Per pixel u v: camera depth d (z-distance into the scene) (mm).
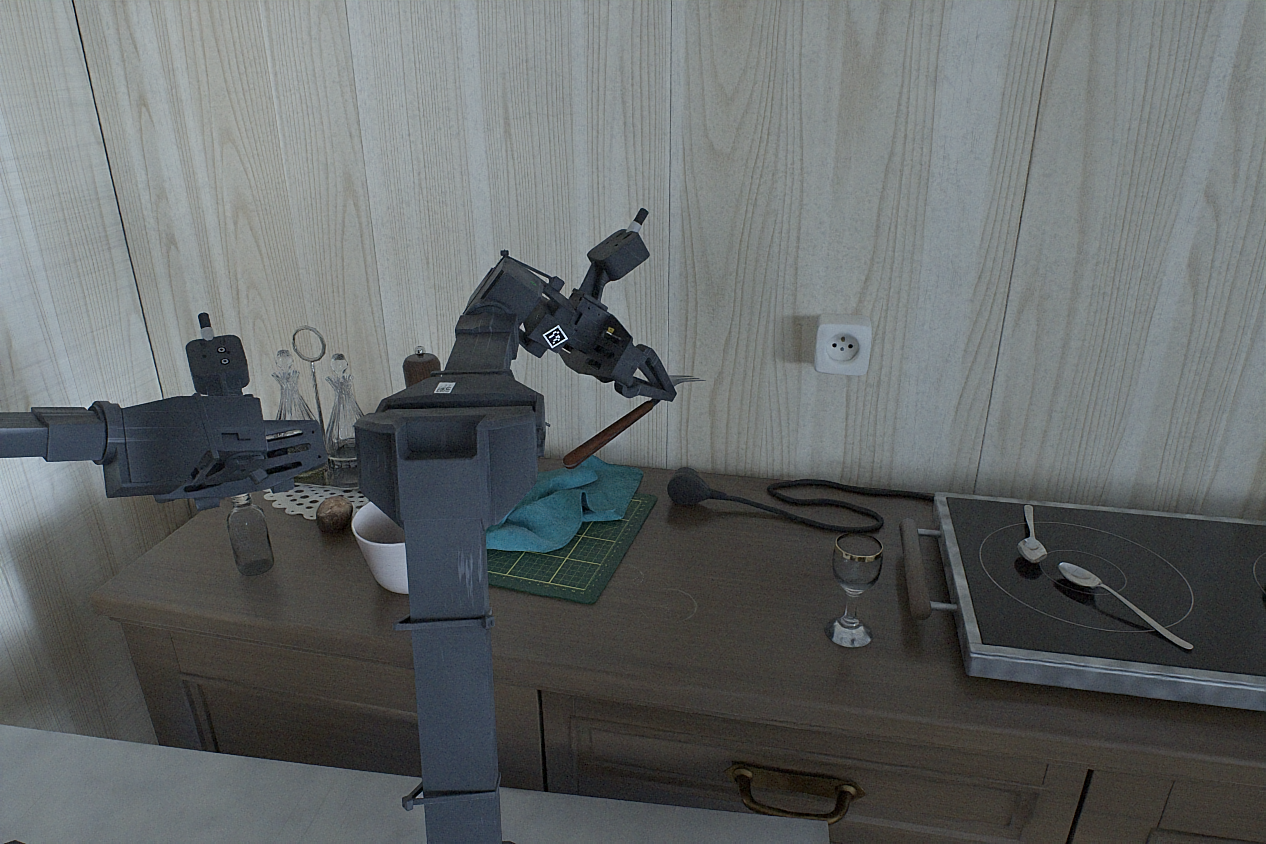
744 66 954
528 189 1066
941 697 737
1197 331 955
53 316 1118
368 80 1056
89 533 1205
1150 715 710
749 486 1101
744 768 801
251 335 1245
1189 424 997
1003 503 970
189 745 982
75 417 574
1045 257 961
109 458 588
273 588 899
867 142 956
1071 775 725
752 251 1034
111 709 1268
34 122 1063
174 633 910
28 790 765
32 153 1065
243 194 1157
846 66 930
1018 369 1017
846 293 1028
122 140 1166
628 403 1152
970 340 1017
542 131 1033
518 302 683
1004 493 1082
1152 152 895
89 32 1113
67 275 1134
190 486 753
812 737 771
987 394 1038
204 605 872
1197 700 704
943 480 1094
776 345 1073
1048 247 956
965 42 895
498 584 898
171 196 1184
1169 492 1034
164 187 1181
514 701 836
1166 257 932
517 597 882
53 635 1156
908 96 928
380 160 1094
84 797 758
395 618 850
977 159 937
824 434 1106
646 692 768
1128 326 970
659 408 1144
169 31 1088
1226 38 839
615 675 771
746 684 756
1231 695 695
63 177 1114
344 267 1167
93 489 1207
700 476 1128
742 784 789
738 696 748
